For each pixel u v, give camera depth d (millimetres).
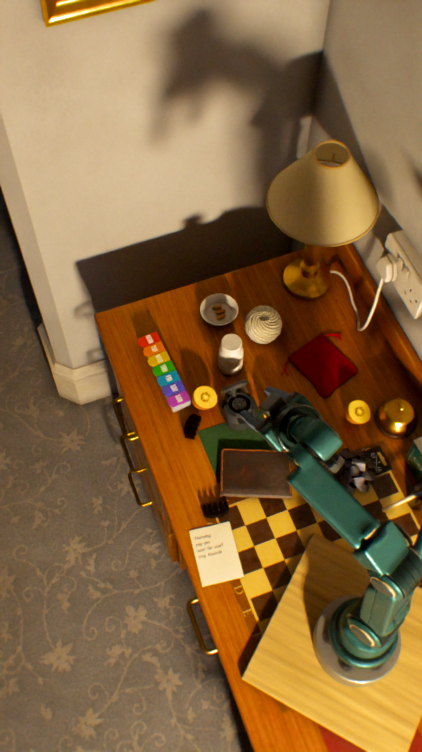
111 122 1637
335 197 1522
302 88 1751
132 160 1748
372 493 1610
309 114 1828
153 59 1543
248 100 1723
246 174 1924
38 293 2071
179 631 2199
